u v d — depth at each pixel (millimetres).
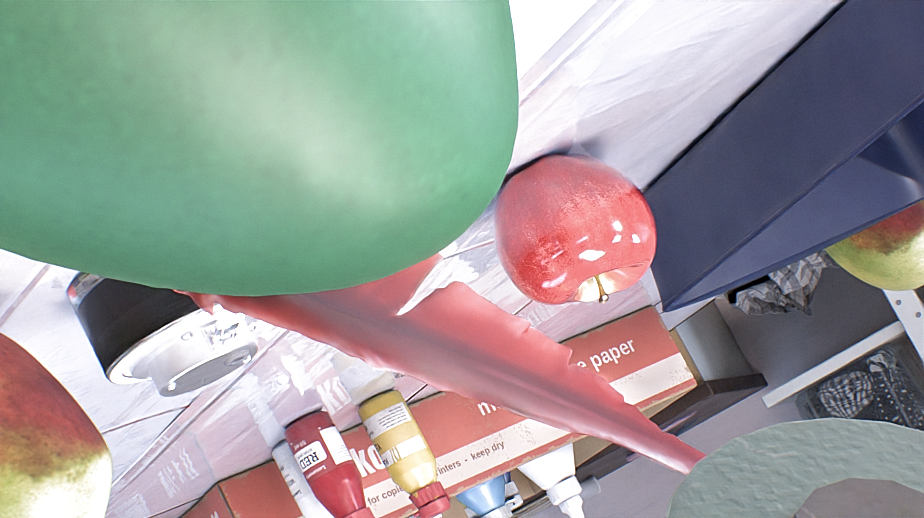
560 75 861
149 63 353
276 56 359
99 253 389
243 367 1107
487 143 396
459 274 1162
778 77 1040
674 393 1652
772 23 961
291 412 1321
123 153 363
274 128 364
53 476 678
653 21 852
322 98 365
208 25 352
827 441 57
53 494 678
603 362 1633
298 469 1397
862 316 3020
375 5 367
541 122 922
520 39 779
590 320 1600
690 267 1150
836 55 991
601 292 982
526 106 882
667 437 505
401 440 1408
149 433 1148
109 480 699
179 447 1241
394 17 371
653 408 1722
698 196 1129
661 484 3124
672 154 1139
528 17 759
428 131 382
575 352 1625
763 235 1252
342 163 373
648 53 899
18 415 682
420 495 1405
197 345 780
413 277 484
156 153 363
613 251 956
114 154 363
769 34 979
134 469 1231
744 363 3041
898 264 1389
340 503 1338
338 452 1346
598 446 1805
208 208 373
